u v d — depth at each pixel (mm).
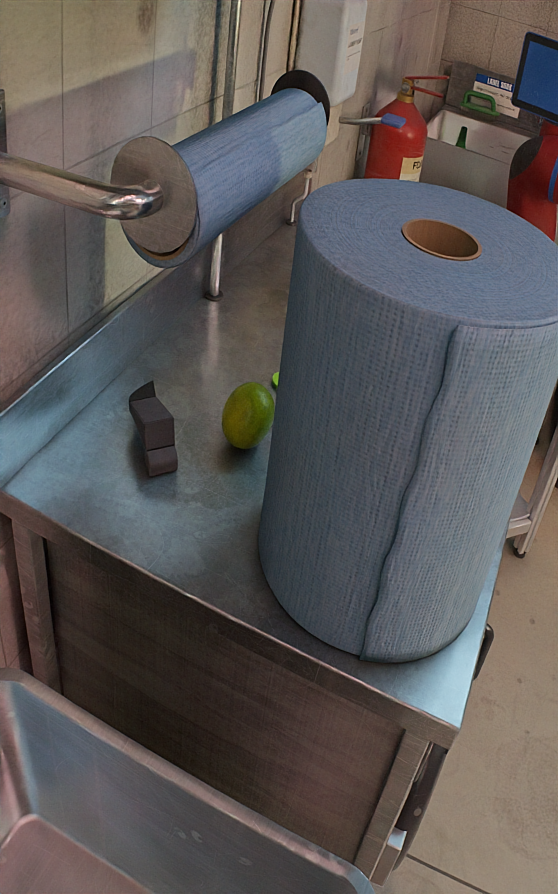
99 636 993
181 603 812
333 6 1271
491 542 718
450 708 730
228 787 1031
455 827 1575
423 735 738
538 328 564
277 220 1525
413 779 785
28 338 873
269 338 1212
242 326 1230
